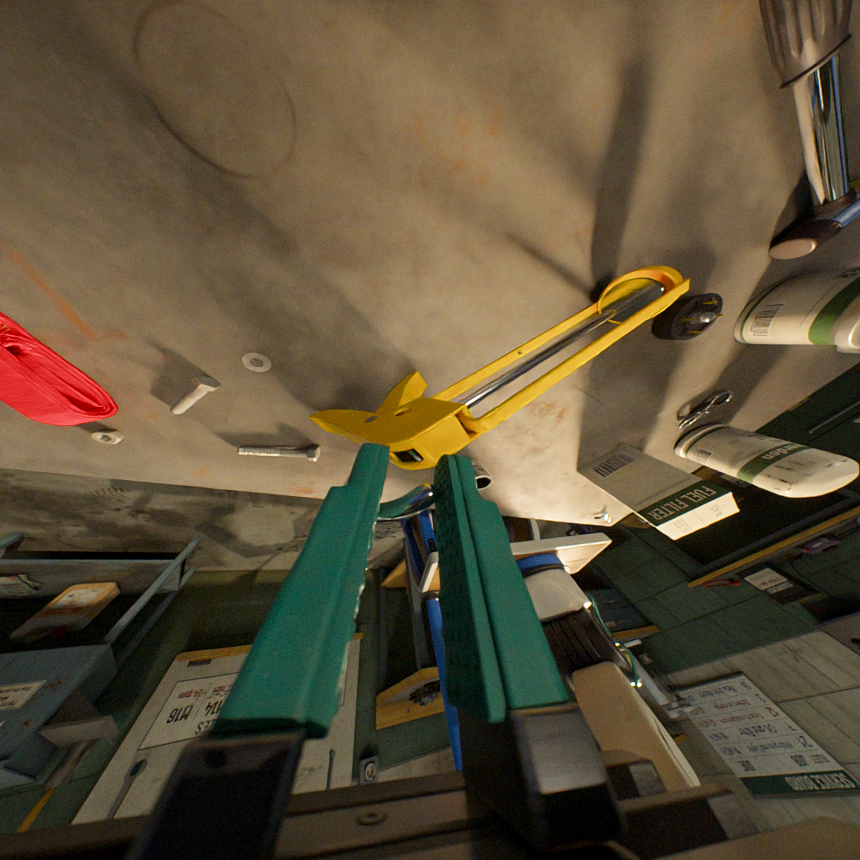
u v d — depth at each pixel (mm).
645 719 294
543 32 127
